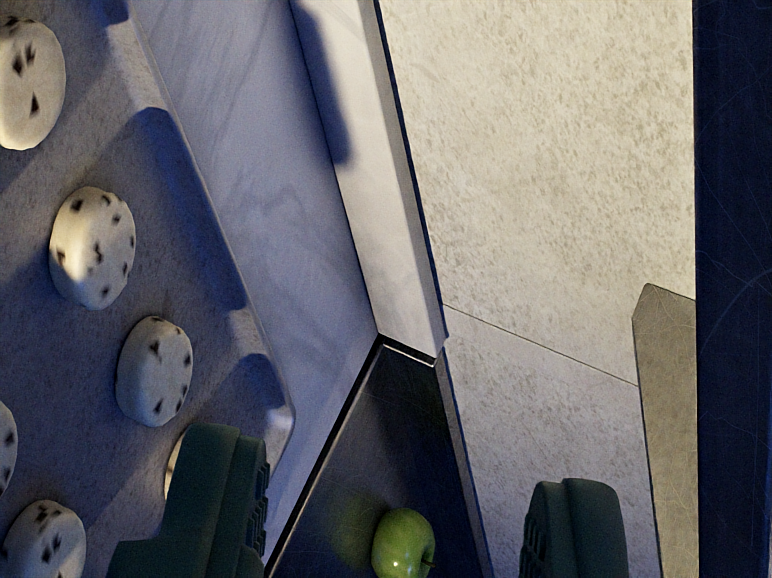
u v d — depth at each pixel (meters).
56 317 0.837
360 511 1.322
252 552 0.145
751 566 0.592
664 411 0.966
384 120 1.034
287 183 1.056
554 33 0.904
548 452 1.295
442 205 1.116
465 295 1.190
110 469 0.925
